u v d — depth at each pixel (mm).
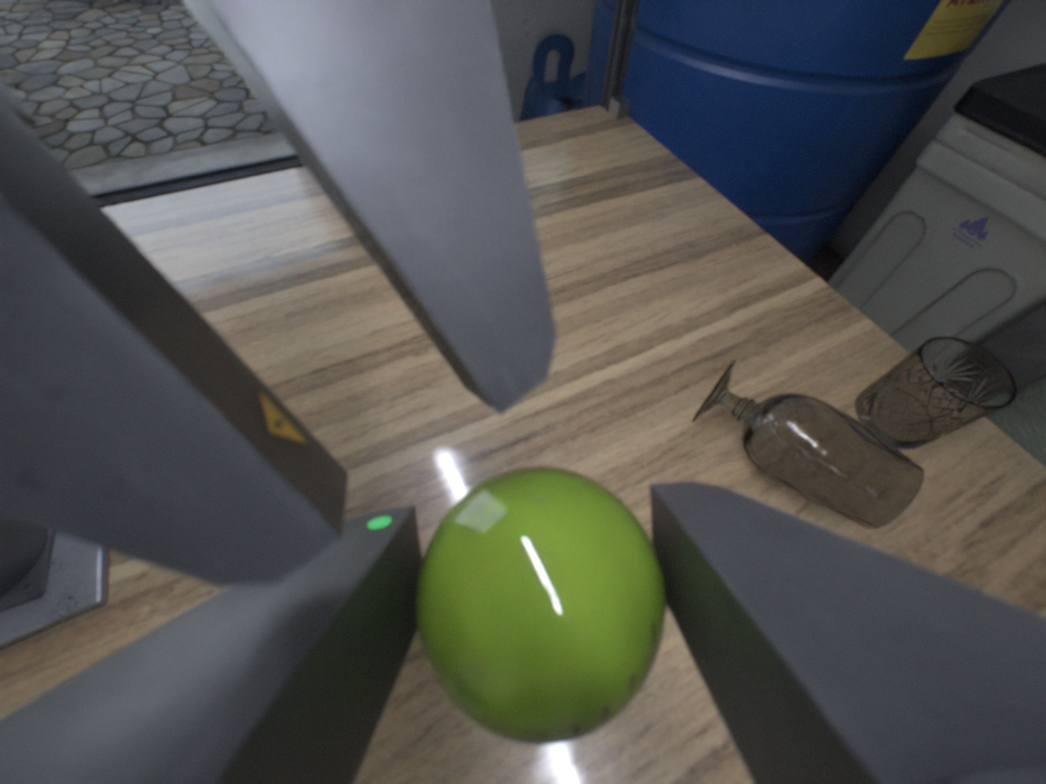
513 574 73
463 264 59
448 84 55
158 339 51
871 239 1021
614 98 776
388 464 405
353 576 69
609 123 779
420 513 381
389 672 76
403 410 437
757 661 51
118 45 2489
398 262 56
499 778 287
